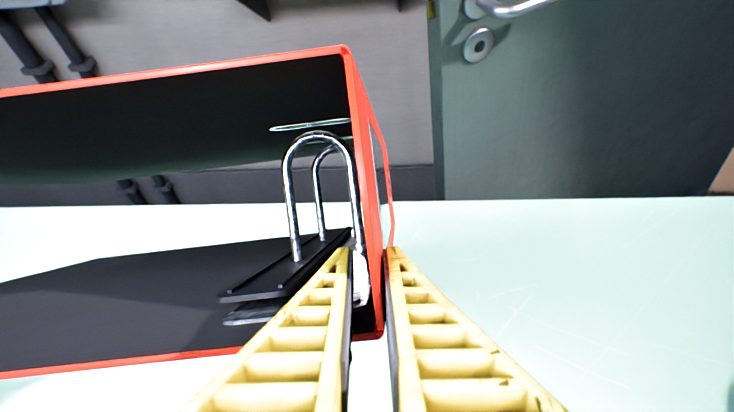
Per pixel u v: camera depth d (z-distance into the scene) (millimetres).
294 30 1250
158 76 121
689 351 602
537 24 743
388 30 1224
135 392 662
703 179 1396
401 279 124
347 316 106
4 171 282
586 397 581
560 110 908
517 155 946
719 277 662
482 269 718
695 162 1299
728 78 1082
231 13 1232
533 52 779
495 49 741
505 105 835
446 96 763
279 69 127
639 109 1017
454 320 104
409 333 97
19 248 876
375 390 620
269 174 1658
